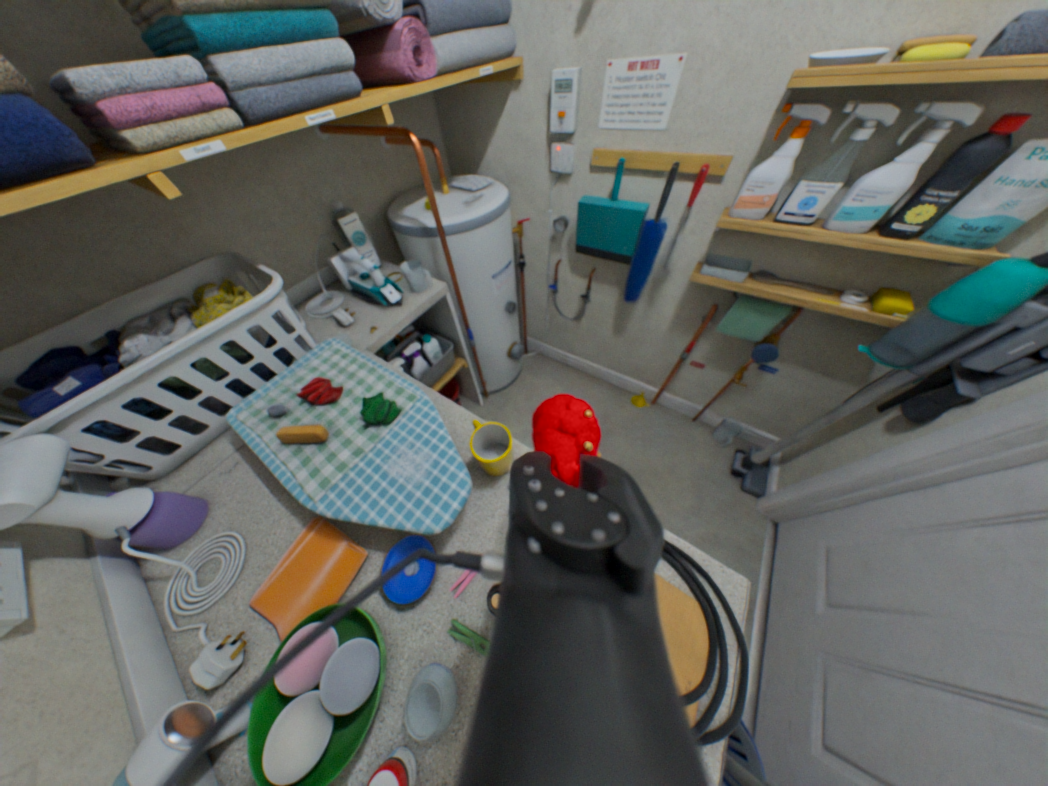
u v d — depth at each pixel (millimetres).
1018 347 577
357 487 480
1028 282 513
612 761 55
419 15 644
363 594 117
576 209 1121
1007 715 476
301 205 924
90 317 643
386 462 503
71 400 459
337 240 1057
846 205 671
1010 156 528
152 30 447
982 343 610
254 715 343
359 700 334
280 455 534
